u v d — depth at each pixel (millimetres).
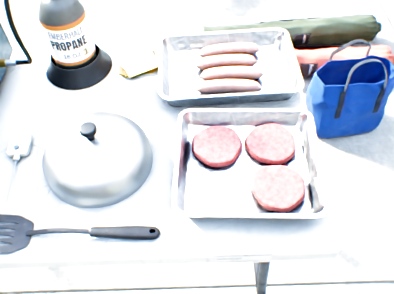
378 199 1605
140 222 752
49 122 909
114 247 724
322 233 726
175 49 1026
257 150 815
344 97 1606
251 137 835
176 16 2373
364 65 1732
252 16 2347
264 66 991
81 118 819
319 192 740
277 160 799
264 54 1017
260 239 724
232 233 732
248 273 1445
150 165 818
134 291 1422
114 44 1065
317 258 728
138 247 723
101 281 1447
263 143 826
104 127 794
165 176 811
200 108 864
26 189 804
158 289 1430
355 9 2352
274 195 752
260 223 742
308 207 756
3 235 746
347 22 2070
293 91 877
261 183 768
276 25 2079
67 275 1464
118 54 1039
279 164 806
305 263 1460
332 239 719
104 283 1442
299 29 2068
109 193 751
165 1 2467
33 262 722
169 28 2307
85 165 747
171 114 910
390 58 1926
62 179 750
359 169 1692
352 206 1590
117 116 823
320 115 1695
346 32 2077
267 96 898
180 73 986
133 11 2417
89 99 948
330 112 1656
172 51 1028
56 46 908
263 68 986
